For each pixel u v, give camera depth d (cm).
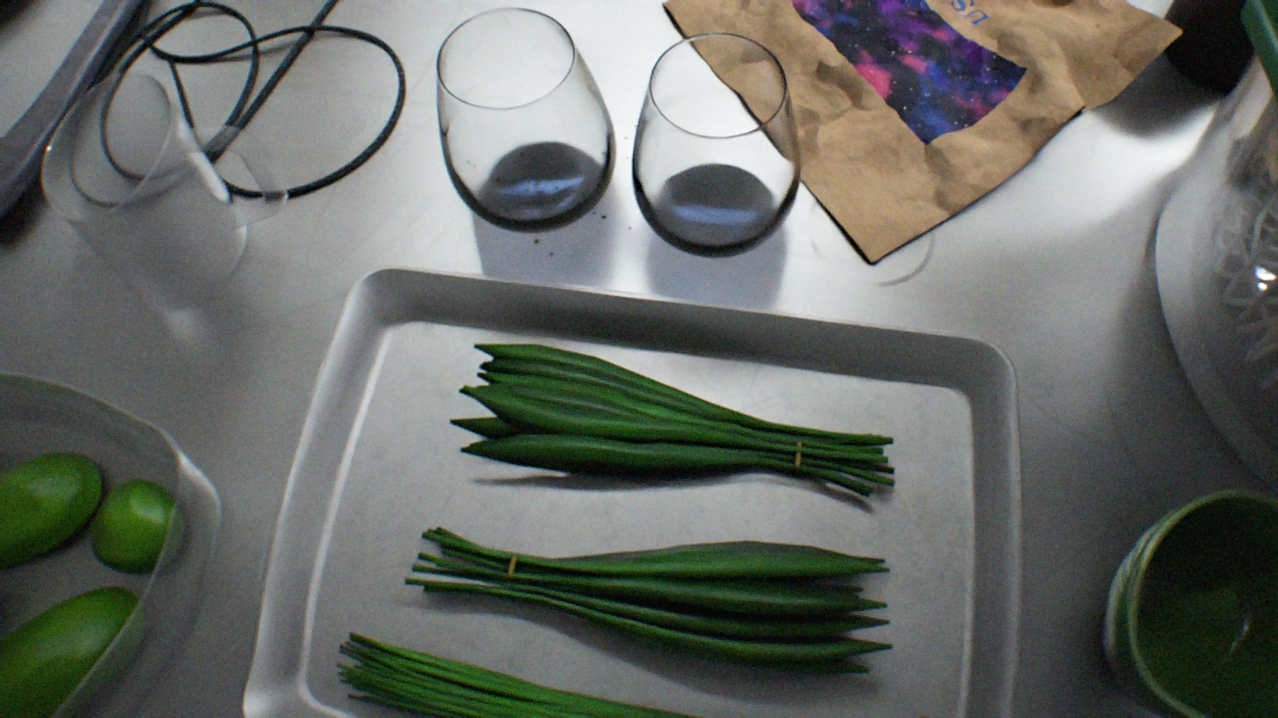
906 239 46.7
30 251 44.3
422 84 52.5
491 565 36.0
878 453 39.3
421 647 34.5
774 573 35.2
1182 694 31.7
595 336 43.1
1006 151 48.8
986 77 53.1
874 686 34.4
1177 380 42.8
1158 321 44.7
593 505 38.6
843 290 45.3
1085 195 49.2
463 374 41.9
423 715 32.6
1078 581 37.0
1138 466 40.2
